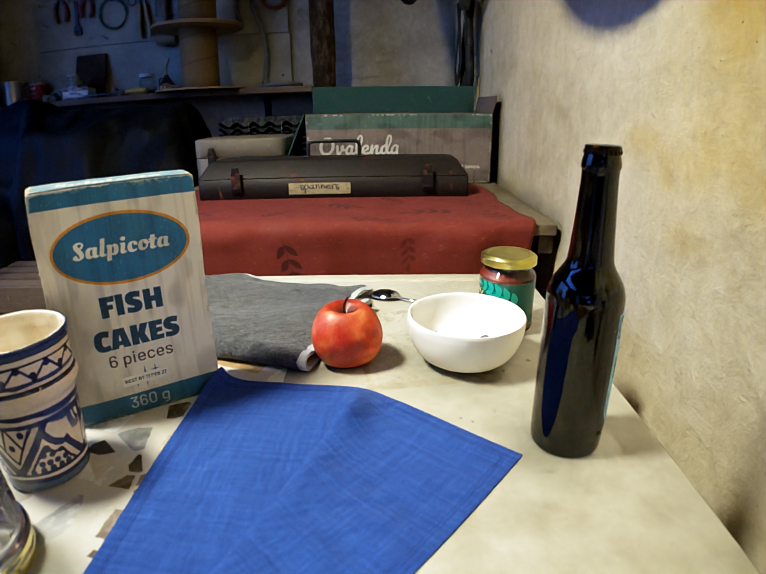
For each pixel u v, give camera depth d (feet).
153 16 6.653
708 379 1.623
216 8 6.649
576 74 2.756
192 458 1.184
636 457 1.184
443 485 1.109
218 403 1.420
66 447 1.064
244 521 0.998
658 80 1.893
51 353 0.996
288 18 6.765
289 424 1.333
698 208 1.676
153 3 6.592
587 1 2.528
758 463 1.351
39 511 0.987
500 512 1.031
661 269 1.938
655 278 1.986
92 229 1.174
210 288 2.080
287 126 5.321
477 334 1.782
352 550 0.933
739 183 1.449
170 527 0.970
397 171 3.932
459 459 1.195
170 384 1.405
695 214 1.695
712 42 1.526
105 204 1.178
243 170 3.931
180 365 1.408
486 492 1.085
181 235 1.311
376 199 3.863
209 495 1.064
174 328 1.368
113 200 1.188
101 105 7.108
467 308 1.827
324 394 1.479
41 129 5.088
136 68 6.890
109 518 0.987
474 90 5.784
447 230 3.027
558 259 3.171
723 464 1.519
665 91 1.848
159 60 6.864
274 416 1.364
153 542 0.929
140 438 1.259
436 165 3.949
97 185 1.157
